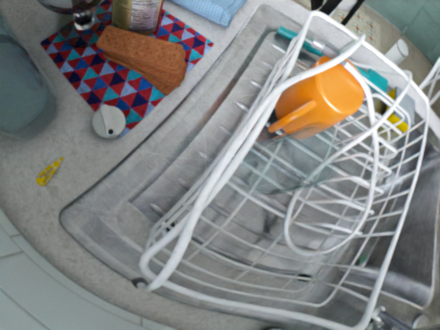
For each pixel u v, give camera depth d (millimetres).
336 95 156
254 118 146
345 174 148
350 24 1472
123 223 163
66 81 296
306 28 211
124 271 109
